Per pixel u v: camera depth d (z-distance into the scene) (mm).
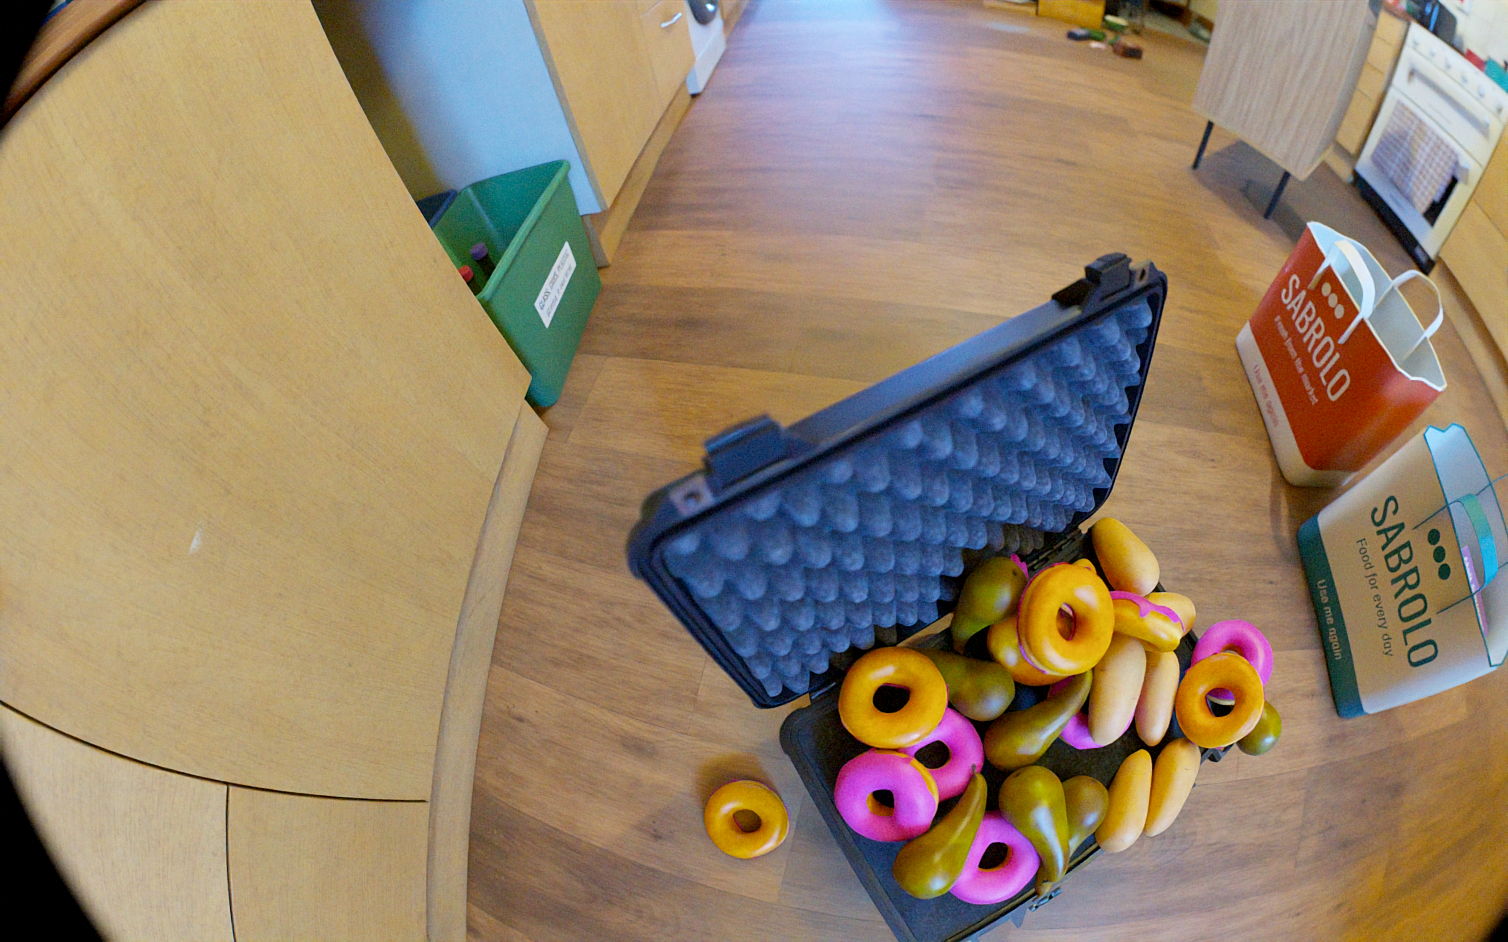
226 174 212
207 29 132
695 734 598
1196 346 847
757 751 582
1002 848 395
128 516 148
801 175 1237
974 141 1292
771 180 1236
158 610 163
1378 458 652
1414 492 354
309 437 345
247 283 261
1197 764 361
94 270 105
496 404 655
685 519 289
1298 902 296
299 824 233
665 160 1367
